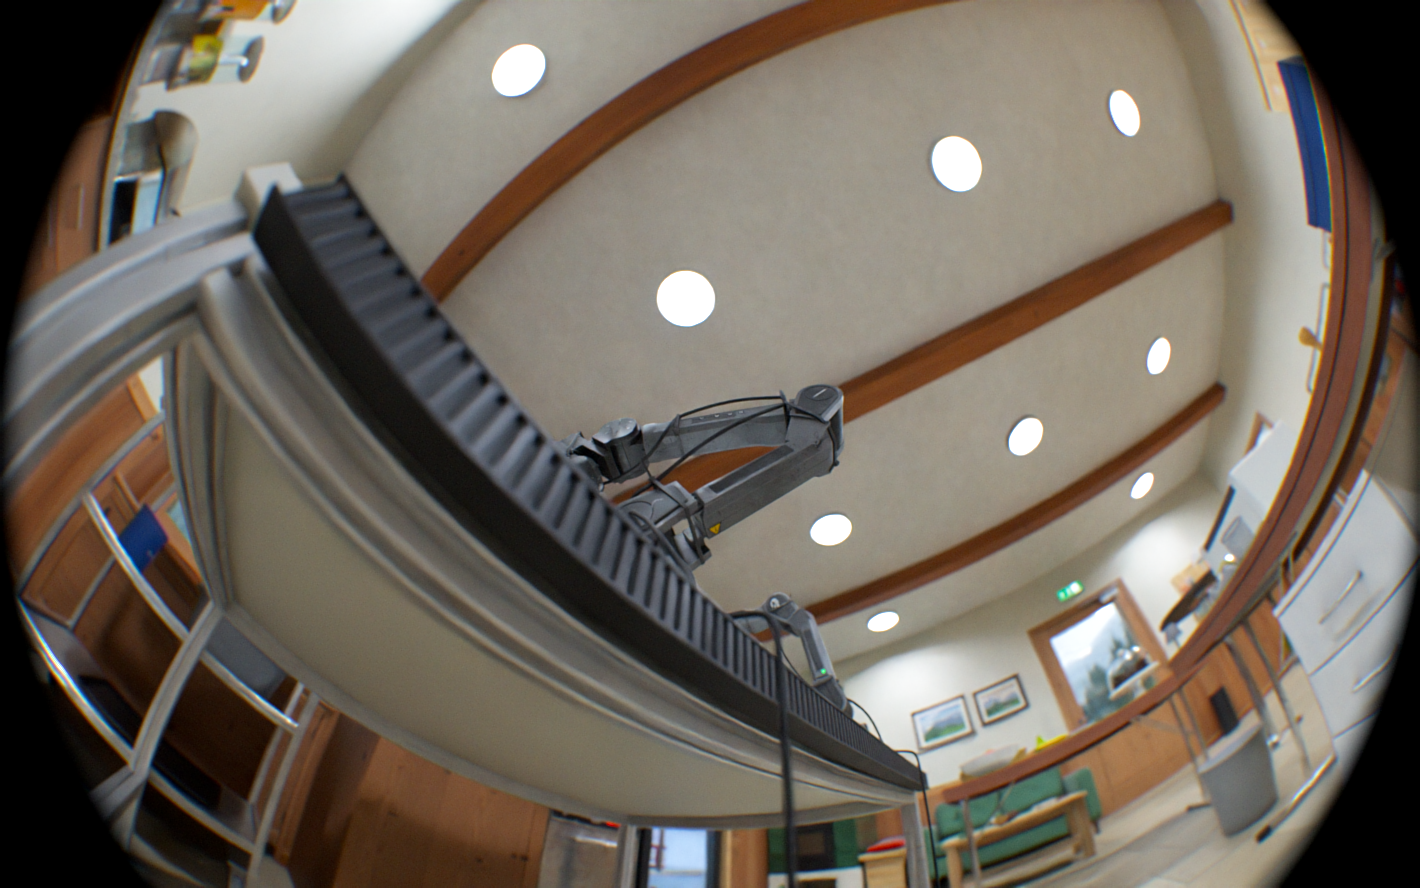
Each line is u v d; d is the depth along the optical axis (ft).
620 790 2.025
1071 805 3.454
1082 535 10.356
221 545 0.754
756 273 6.638
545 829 2.708
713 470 8.418
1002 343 6.498
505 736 1.401
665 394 8.041
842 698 2.106
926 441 8.456
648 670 0.721
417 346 0.415
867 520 9.846
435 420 0.407
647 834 3.720
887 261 6.347
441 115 4.662
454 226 5.995
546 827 2.805
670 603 0.673
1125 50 2.345
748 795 1.929
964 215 5.671
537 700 1.016
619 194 5.869
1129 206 4.660
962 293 6.525
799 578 11.183
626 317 7.151
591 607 0.595
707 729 0.771
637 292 6.880
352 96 3.301
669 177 5.711
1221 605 1.182
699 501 1.351
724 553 10.622
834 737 1.021
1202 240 4.313
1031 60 3.498
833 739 1.010
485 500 0.474
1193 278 5.009
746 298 6.904
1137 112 3.232
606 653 0.680
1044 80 3.679
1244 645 3.836
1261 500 1.207
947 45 3.797
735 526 10.038
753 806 2.313
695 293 6.750
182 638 0.851
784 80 4.652
